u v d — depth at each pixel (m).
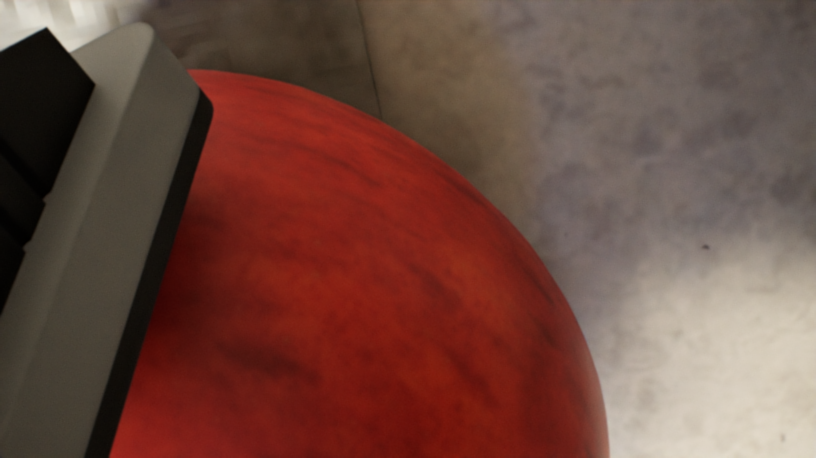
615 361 0.162
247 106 0.111
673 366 0.163
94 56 0.094
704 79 0.147
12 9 0.141
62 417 0.071
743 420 0.166
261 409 0.096
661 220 0.154
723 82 0.148
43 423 0.070
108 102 0.088
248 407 0.096
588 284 0.158
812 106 0.149
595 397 0.118
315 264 0.101
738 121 0.150
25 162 0.082
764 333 0.161
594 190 0.153
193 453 0.095
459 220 0.112
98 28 0.142
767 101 0.149
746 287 0.158
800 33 0.145
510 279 0.112
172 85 0.091
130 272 0.081
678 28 0.145
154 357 0.096
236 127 0.108
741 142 0.151
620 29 0.145
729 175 0.152
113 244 0.080
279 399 0.097
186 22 0.142
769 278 0.158
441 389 0.102
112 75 0.090
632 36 0.145
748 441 0.168
